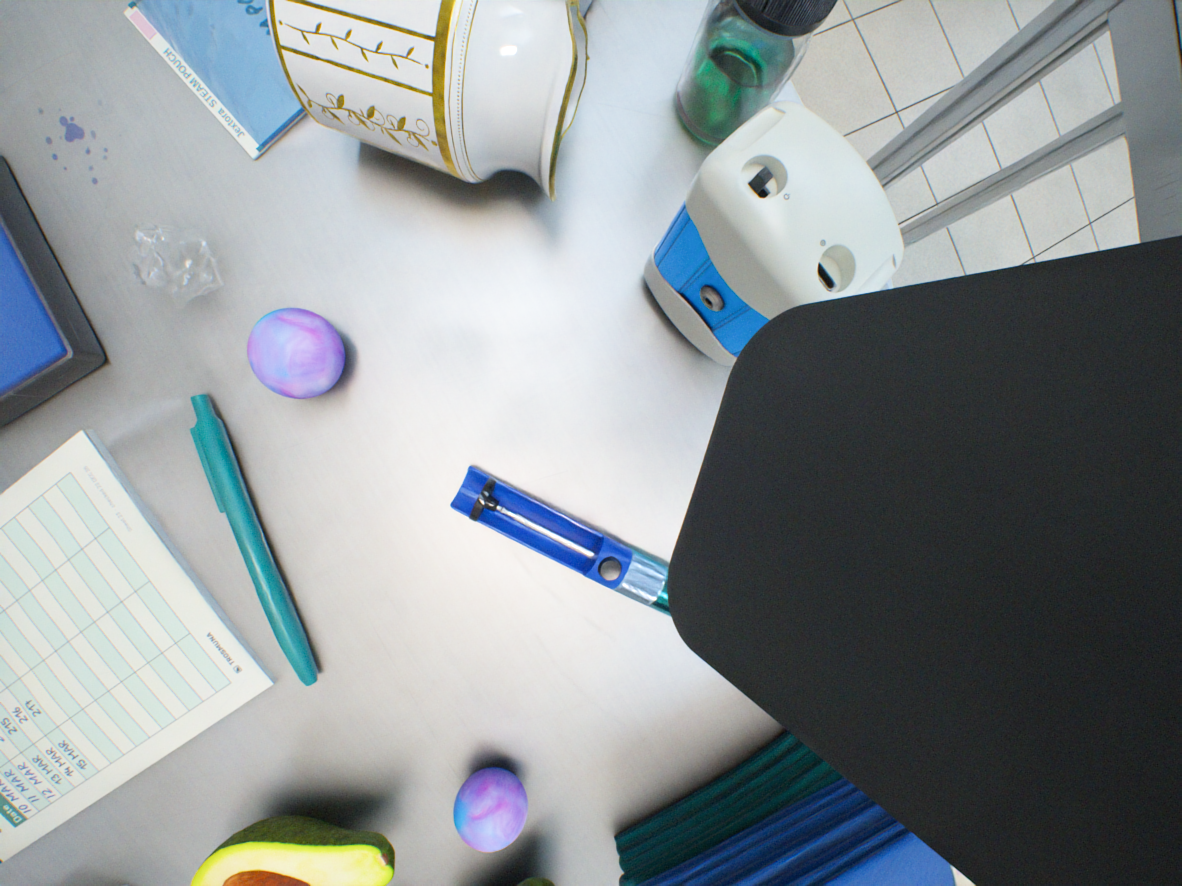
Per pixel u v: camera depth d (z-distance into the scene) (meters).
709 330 0.160
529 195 0.177
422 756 0.198
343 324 0.175
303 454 0.179
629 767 0.210
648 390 0.191
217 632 0.178
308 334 0.146
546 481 0.191
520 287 0.181
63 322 0.150
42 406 0.164
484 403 0.184
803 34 0.123
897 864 0.140
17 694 0.172
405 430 0.182
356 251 0.172
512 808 0.176
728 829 0.183
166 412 0.170
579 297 0.184
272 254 0.168
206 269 0.166
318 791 0.195
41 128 0.152
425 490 0.186
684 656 0.206
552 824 0.210
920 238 0.863
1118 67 0.275
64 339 0.148
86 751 0.177
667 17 0.174
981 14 1.074
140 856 0.189
